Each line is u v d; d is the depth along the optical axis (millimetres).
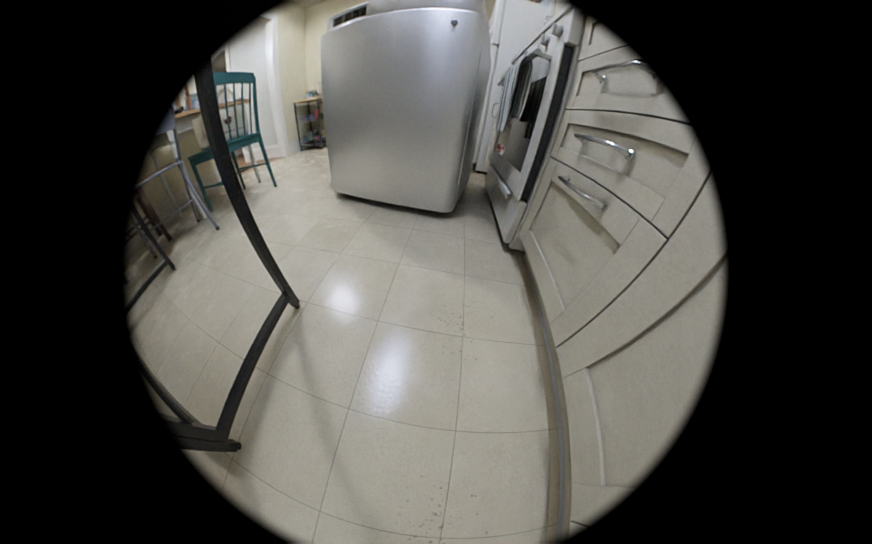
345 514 159
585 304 280
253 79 557
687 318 90
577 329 287
